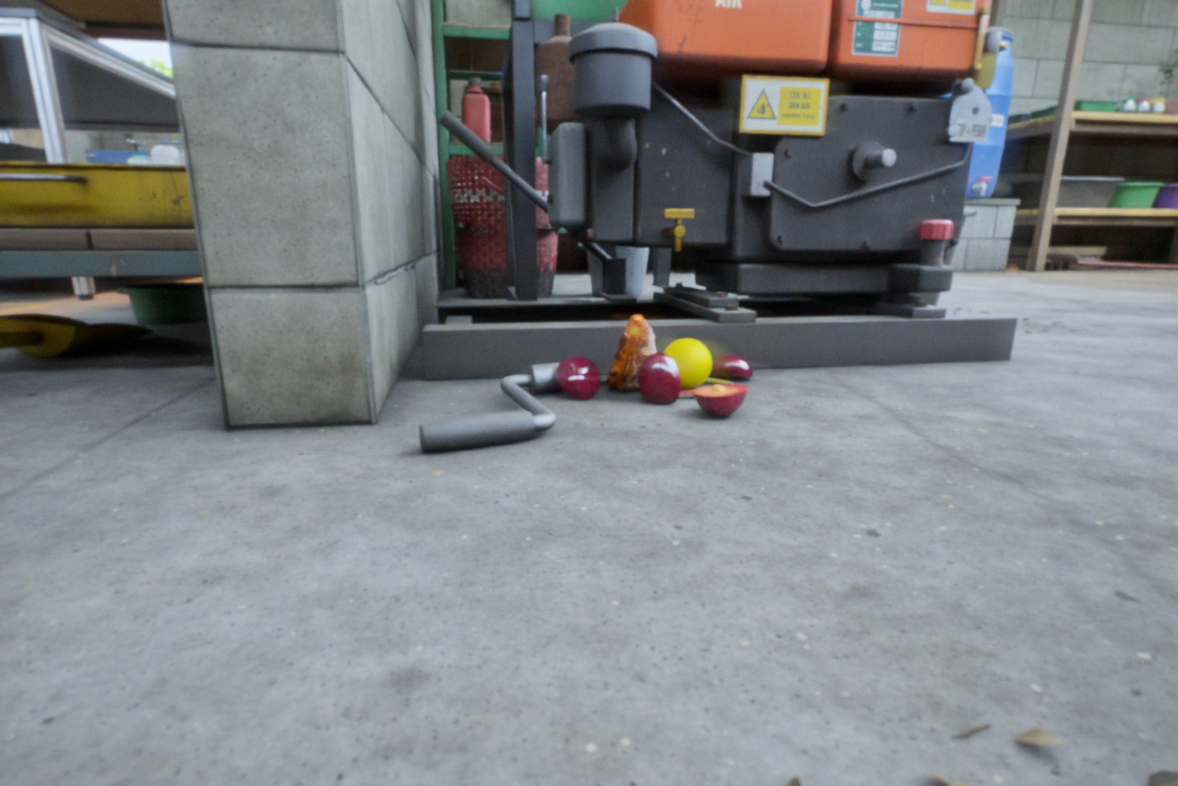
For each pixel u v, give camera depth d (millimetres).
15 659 298
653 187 945
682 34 835
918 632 321
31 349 999
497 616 333
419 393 795
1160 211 3411
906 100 923
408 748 248
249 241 599
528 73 1200
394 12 993
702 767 239
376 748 248
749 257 980
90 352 1060
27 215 839
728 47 849
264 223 597
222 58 558
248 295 612
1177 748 249
